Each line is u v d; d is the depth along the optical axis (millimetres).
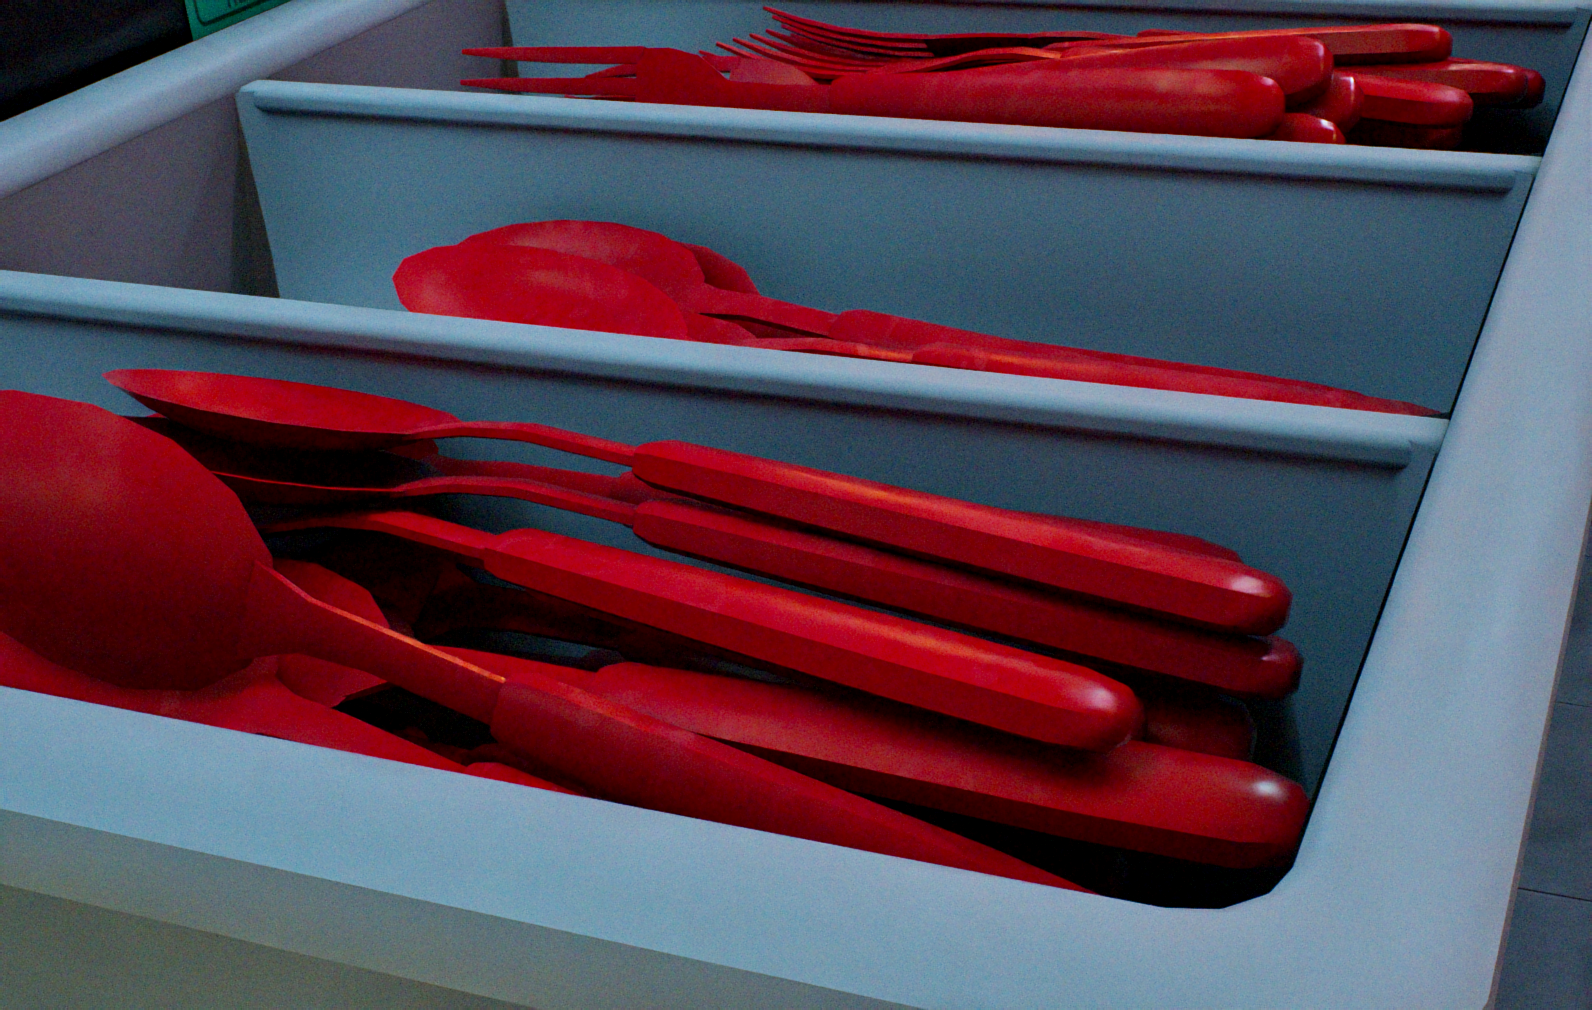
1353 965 187
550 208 482
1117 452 317
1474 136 519
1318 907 194
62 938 269
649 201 471
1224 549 310
